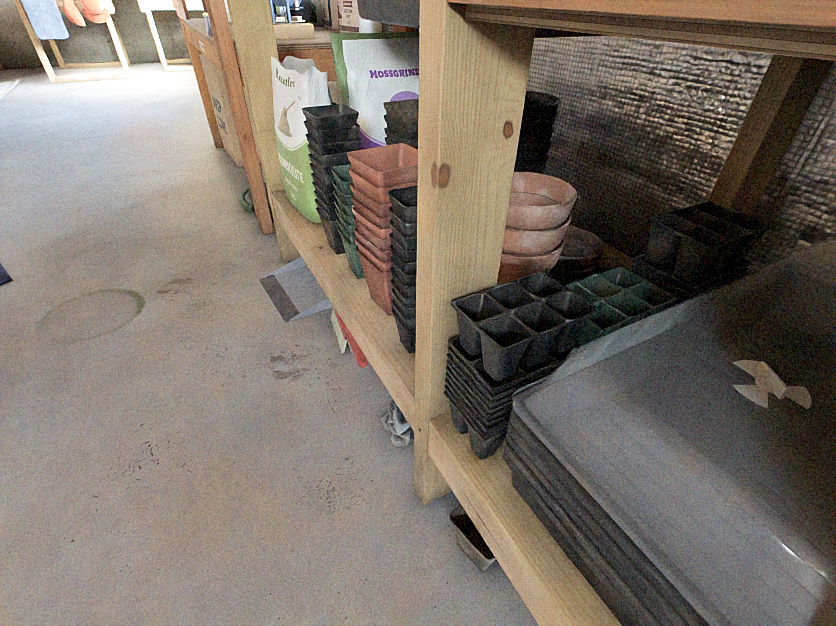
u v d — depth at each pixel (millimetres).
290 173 1047
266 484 756
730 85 723
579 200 1081
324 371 980
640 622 348
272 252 1410
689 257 529
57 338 1054
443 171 374
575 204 1096
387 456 805
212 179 1925
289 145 990
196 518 706
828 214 661
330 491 747
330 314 1150
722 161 766
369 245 691
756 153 617
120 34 4434
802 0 139
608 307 515
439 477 696
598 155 993
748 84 701
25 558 652
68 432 835
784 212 709
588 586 423
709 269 558
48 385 931
